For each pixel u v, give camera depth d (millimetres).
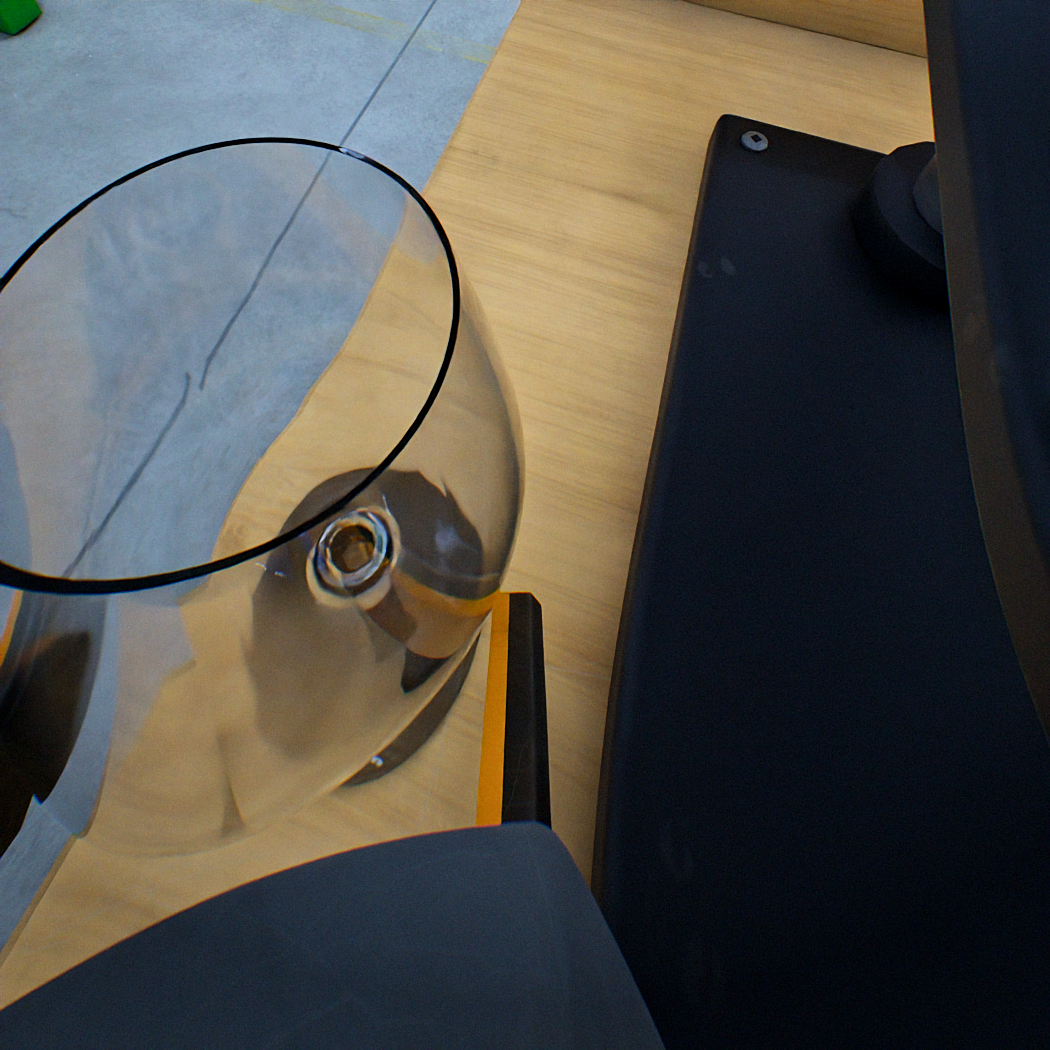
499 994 72
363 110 1611
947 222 132
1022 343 105
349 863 79
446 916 75
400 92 1657
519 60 455
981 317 112
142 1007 76
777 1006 207
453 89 1675
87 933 230
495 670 117
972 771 232
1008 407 101
